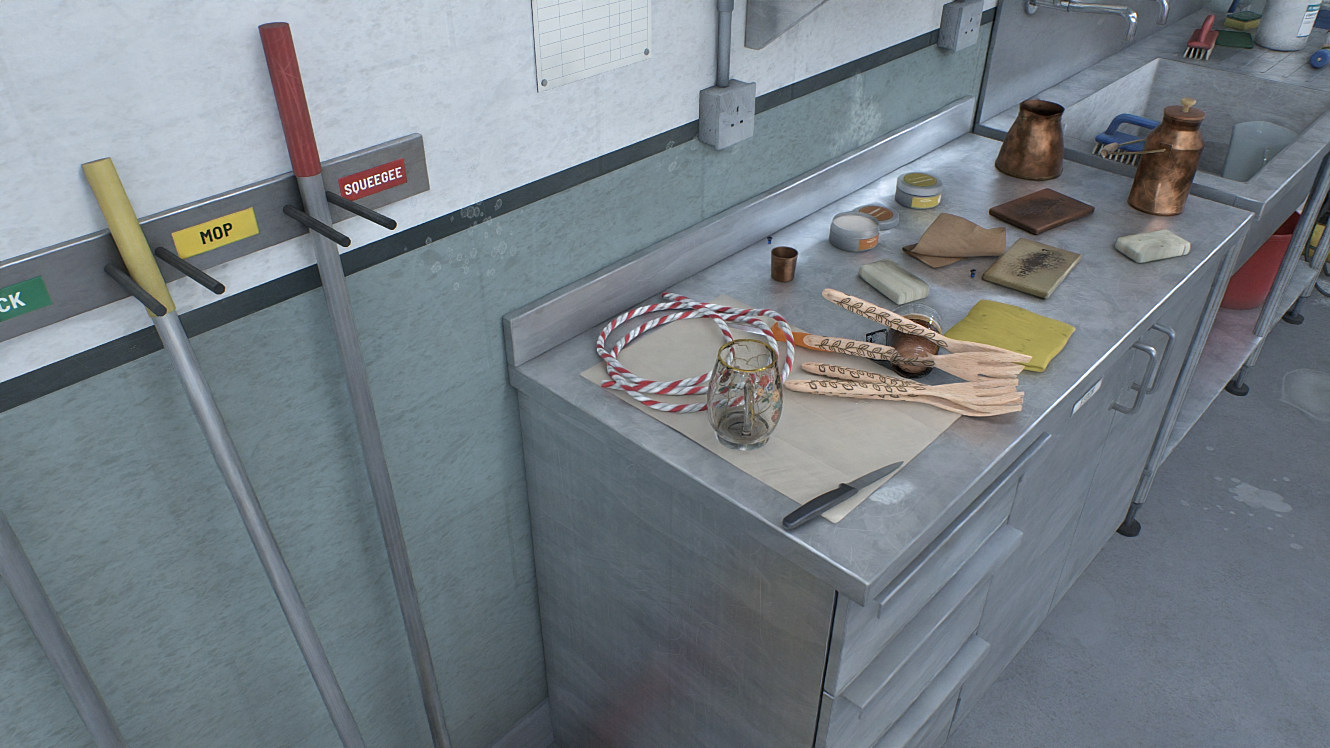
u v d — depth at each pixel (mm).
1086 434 1639
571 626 1638
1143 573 2288
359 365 1144
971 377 1330
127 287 890
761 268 1636
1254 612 2191
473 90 1172
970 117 2141
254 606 1241
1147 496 2511
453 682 1615
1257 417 2793
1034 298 1558
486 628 1623
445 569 1486
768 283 1594
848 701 1249
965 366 1323
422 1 1075
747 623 1263
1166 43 2744
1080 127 2405
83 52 853
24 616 964
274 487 1190
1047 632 2140
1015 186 1921
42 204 877
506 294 1349
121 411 1009
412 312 1239
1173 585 2257
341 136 1068
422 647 1393
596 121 1343
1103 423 1702
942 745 1906
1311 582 2267
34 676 1056
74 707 1107
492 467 1472
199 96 940
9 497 960
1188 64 2592
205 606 1185
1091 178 1956
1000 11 2066
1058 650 2100
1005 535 1445
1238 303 2886
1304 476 2579
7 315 879
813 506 1131
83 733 1130
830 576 1088
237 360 1084
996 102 2227
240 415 1115
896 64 1868
